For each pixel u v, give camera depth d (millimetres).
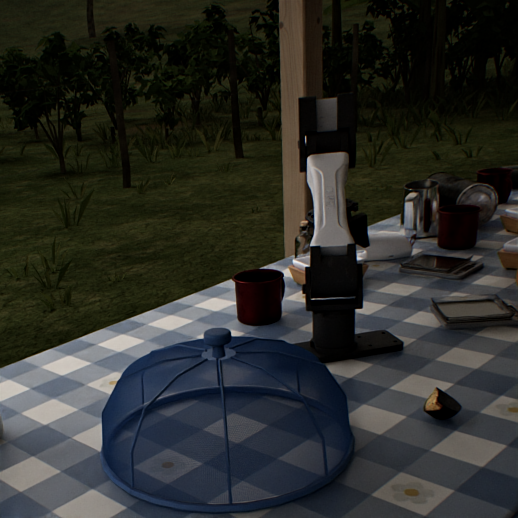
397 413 921
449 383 982
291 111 2144
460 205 1585
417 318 1214
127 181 7887
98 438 948
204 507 763
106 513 787
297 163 2193
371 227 1820
